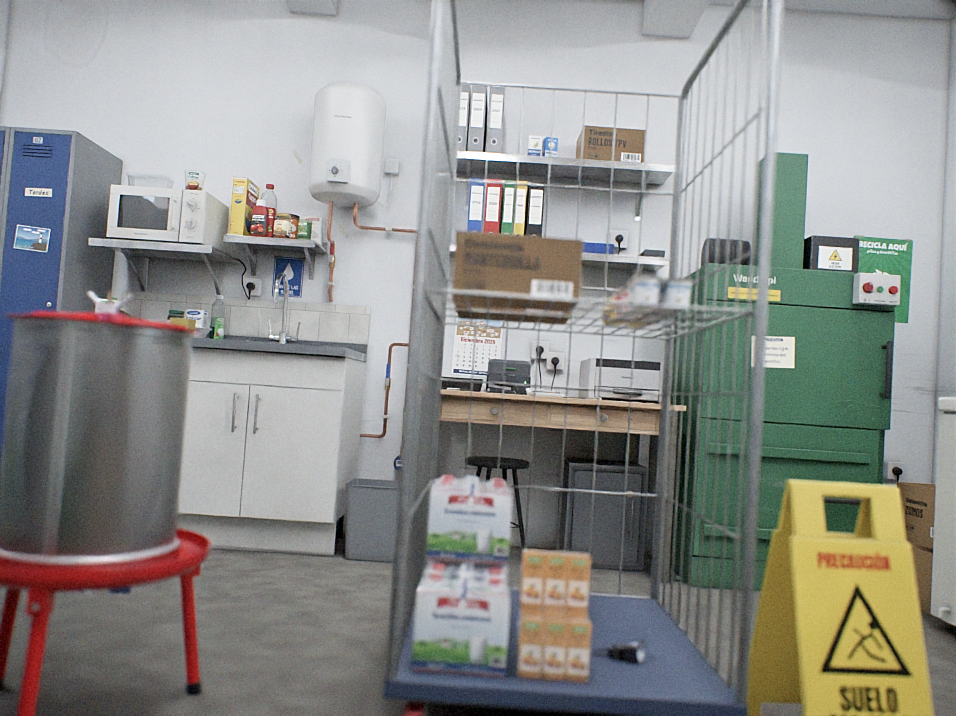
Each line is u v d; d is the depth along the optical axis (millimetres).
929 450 3873
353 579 2982
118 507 1558
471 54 3965
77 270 3577
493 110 3651
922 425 3879
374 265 3919
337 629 2360
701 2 3606
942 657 2486
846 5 3887
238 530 3369
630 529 3433
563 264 1678
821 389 3266
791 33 3967
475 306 1980
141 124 3952
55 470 1517
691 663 1750
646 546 3855
